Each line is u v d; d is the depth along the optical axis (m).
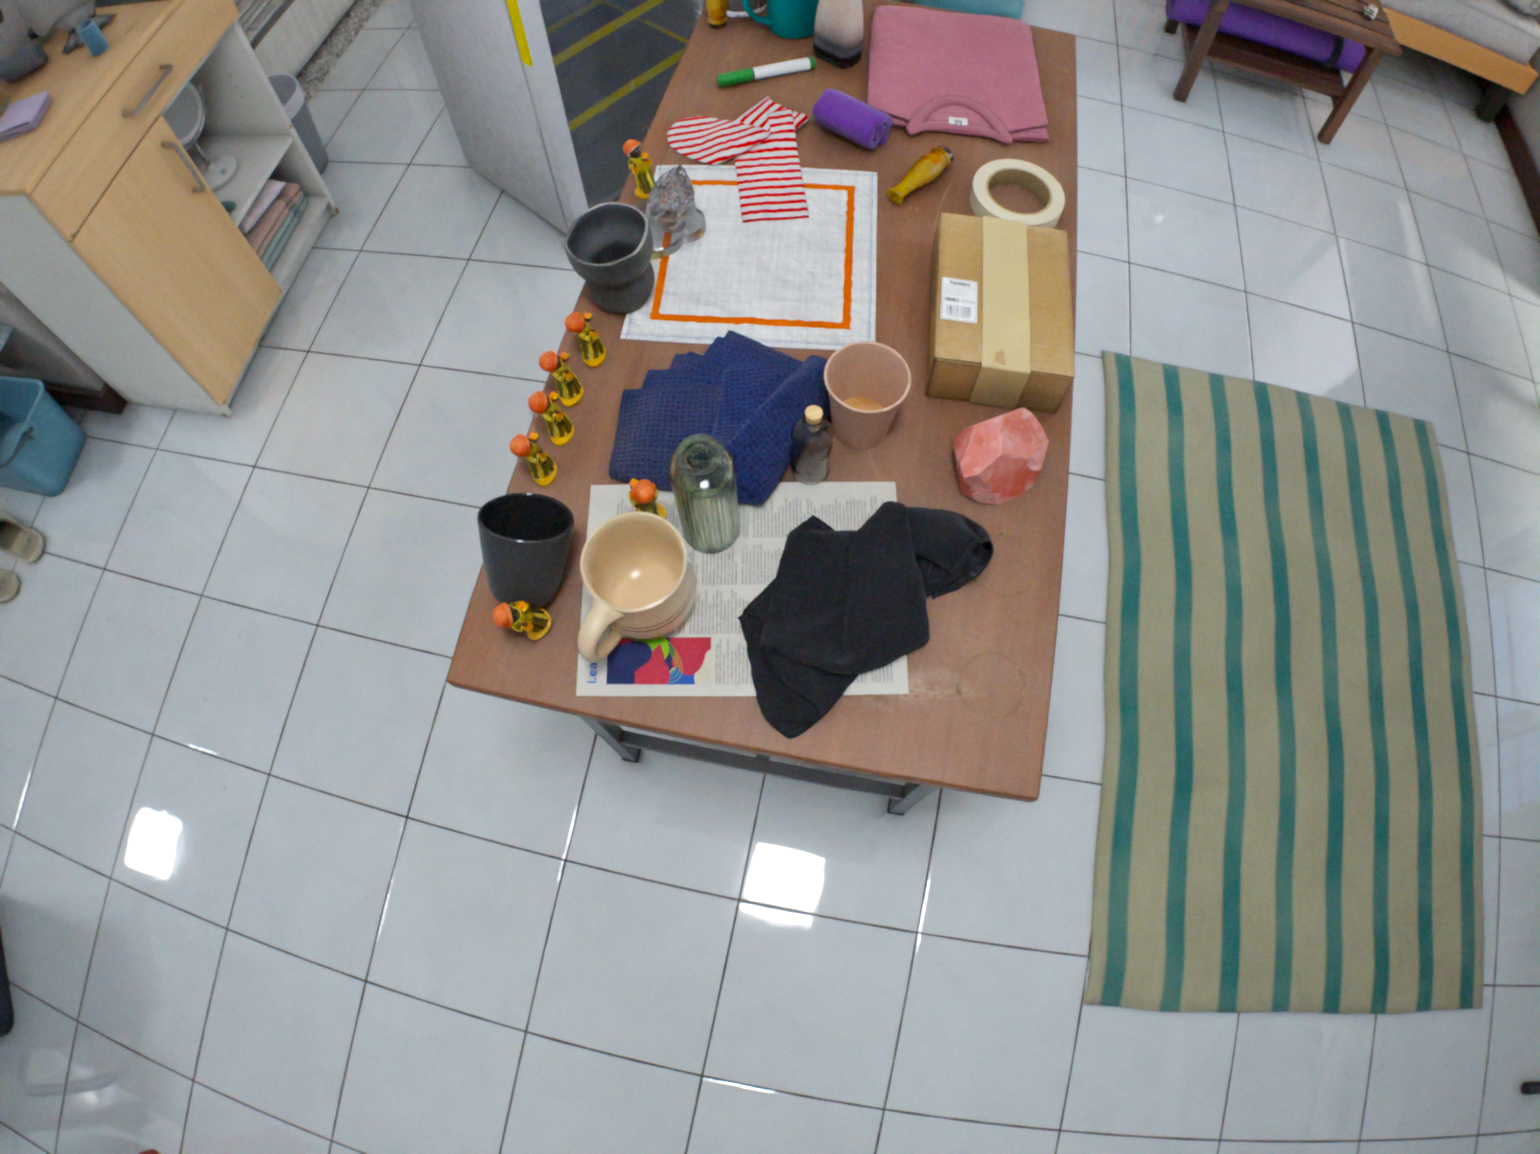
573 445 0.869
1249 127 2.101
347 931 1.361
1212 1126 1.239
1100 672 1.540
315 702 1.511
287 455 1.703
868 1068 1.296
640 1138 1.250
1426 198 2.039
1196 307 1.850
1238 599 1.586
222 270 1.577
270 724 1.493
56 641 1.545
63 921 1.334
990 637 0.797
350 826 1.429
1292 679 1.527
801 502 0.845
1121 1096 1.267
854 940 1.373
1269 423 1.731
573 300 1.838
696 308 0.930
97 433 1.733
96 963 1.310
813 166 1.014
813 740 0.763
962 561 0.802
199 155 1.588
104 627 1.558
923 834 1.437
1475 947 1.320
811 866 1.418
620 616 0.709
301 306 1.850
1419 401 1.773
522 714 1.509
